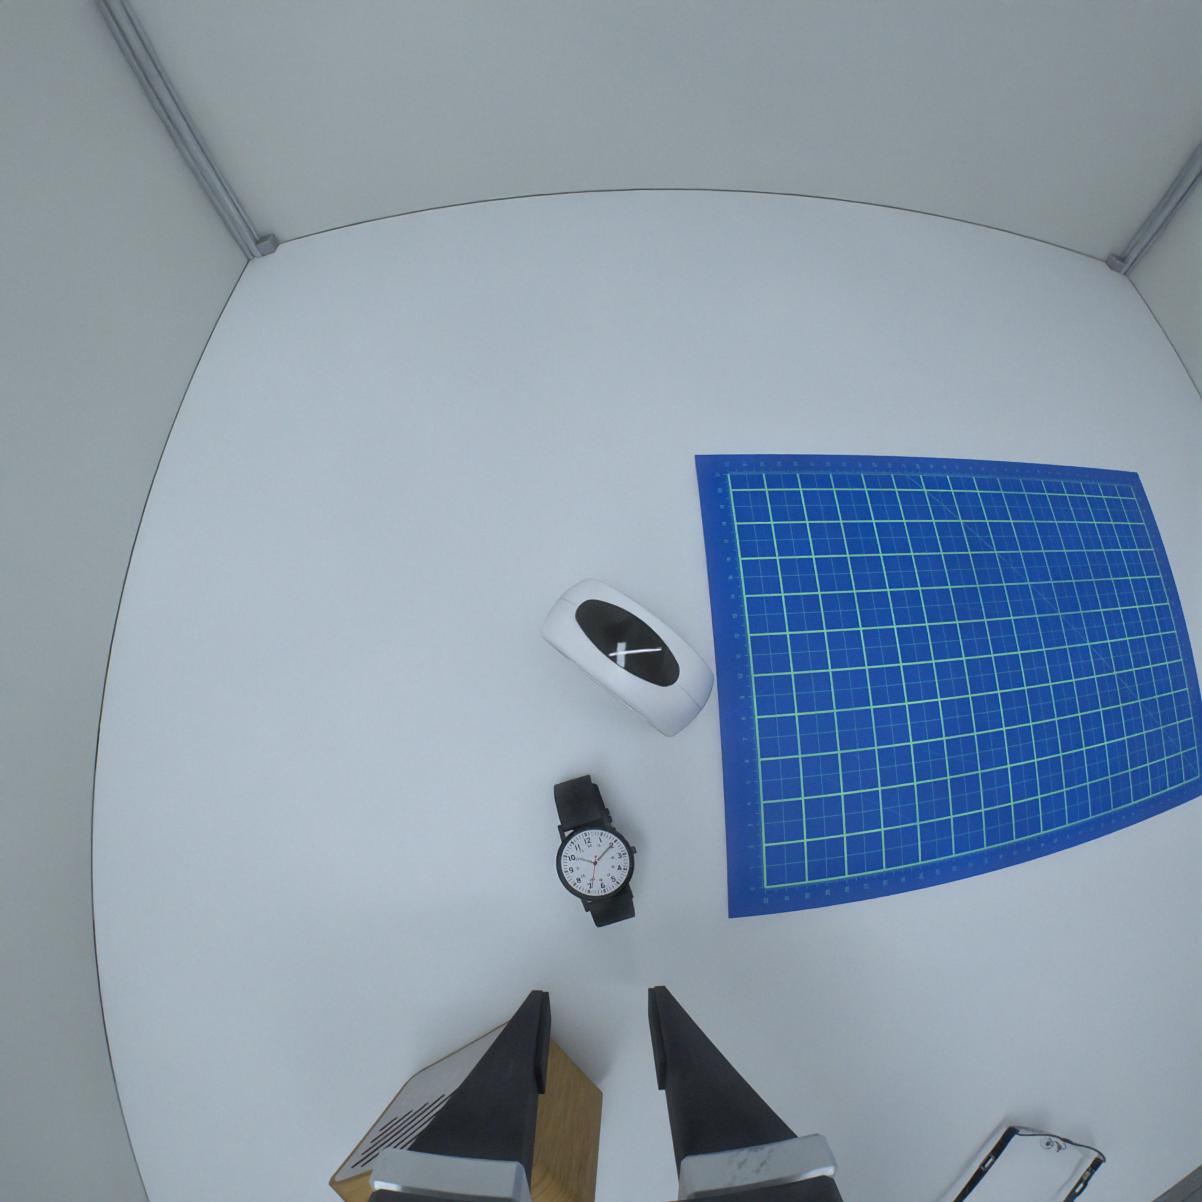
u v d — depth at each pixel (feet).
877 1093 0.710
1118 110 0.867
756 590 1.074
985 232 1.519
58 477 0.924
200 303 1.395
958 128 1.179
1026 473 1.143
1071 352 1.304
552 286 1.413
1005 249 1.485
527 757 0.993
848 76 1.100
